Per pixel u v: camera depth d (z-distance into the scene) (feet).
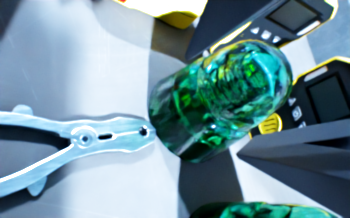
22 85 0.765
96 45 0.924
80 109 0.823
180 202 0.891
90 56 0.899
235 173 1.050
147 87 0.973
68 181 0.742
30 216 0.677
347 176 0.222
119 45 0.971
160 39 1.080
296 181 0.263
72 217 0.720
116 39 0.973
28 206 0.681
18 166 0.697
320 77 0.963
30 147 0.724
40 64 0.808
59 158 0.727
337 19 1.571
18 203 0.673
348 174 0.224
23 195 0.683
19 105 0.735
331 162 0.243
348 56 1.520
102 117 0.850
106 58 0.927
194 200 0.919
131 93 0.931
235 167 1.060
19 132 0.723
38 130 0.737
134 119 0.877
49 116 0.773
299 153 0.271
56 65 0.831
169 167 0.912
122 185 0.812
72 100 0.820
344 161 0.238
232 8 0.220
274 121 1.073
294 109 1.019
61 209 0.714
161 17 1.093
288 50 1.539
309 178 0.249
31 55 0.804
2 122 0.690
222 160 1.038
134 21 1.042
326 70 0.950
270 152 0.291
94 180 0.777
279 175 0.277
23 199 0.681
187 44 1.148
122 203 0.795
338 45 1.558
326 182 0.237
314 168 0.244
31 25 0.834
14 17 0.817
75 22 0.913
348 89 0.902
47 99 0.785
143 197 0.833
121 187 0.809
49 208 0.701
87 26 0.931
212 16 0.240
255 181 1.088
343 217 0.242
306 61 1.597
